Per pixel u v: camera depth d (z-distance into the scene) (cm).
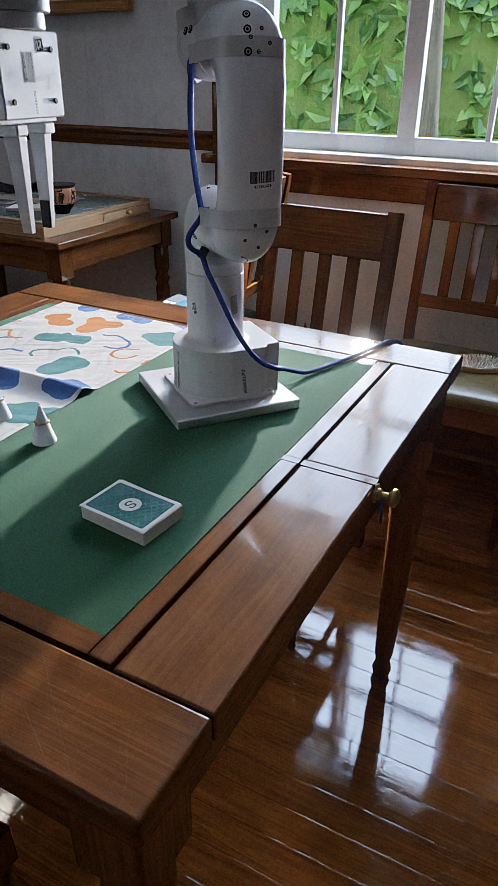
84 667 54.2
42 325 128.2
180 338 96.7
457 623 166.3
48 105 75.7
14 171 75.4
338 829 119.8
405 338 217.7
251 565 66.0
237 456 84.9
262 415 95.3
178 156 245.5
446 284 207.8
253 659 55.4
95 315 133.9
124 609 60.3
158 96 239.1
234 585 63.3
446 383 107.8
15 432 89.8
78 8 235.1
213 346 93.4
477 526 202.7
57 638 57.0
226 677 53.6
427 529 201.1
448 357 116.3
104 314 134.5
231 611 60.2
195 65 77.3
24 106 72.1
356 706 143.8
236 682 53.2
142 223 234.1
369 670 152.7
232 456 84.9
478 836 118.9
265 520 72.7
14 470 81.2
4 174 287.4
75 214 216.4
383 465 83.4
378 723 140.0
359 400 101.7
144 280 276.4
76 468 81.8
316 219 159.6
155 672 53.9
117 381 105.3
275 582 63.8
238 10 68.4
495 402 173.7
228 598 61.7
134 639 57.3
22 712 50.3
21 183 75.9
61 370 108.7
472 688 148.4
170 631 57.9
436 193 201.4
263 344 95.0
